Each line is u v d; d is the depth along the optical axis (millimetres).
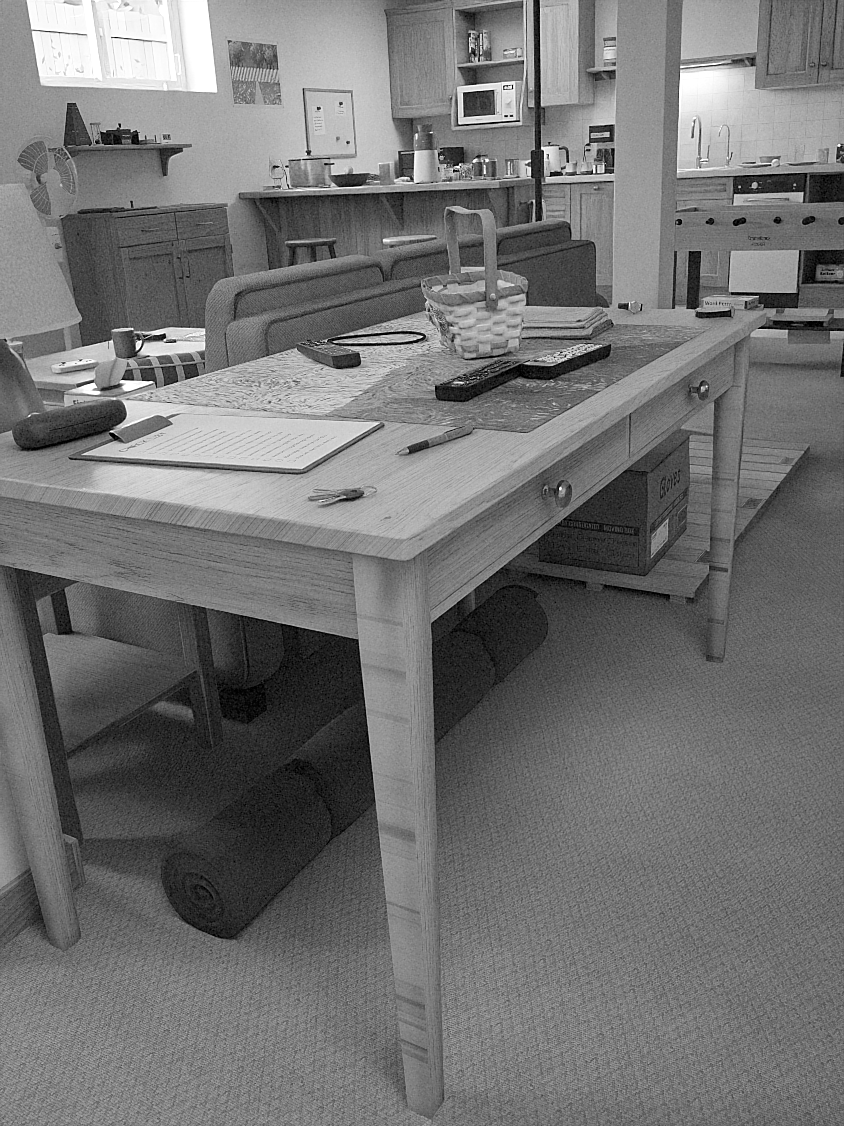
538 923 1523
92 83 5925
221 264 6125
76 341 5783
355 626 1025
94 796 1900
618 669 2256
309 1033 1352
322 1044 1333
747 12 6986
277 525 978
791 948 1448
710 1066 1269
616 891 1579
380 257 2455
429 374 1594
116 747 2060
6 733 1389
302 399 1471
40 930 1566
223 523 1013
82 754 2042
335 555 1007
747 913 1519
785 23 6609
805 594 2576
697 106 7334
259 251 7031
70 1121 1244
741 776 1849
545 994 1393
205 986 1440
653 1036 1317
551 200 7511
